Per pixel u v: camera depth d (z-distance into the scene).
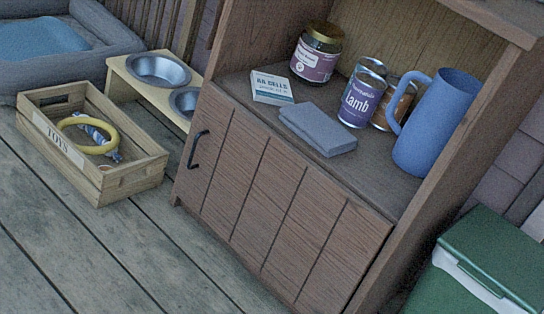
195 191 1.388
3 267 1.204
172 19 1.933
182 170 1.397
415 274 1.536
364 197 1.104
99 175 1.355
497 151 1.259
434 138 1.152
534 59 0.937
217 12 1.294
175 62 1.761
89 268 1.265
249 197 1.271
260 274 1.378
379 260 1.111
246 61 1.330
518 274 1.157
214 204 1.356
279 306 1.349
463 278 1.168
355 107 1.268
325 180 1.118
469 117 0.917
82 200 1.416
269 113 1.227
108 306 1.206
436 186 1.001
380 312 1.438
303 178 1.153
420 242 1.260
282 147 1.166
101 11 1.884
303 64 1.356
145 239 1.380
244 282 1.373
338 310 1.193
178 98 1.631
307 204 1.166
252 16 1.243
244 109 1.215
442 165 0.970
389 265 1.146
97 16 1.872
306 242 1.198
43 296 1.179
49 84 1.576
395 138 1.317
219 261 1.400
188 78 1.708
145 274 1.299
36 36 1.766
